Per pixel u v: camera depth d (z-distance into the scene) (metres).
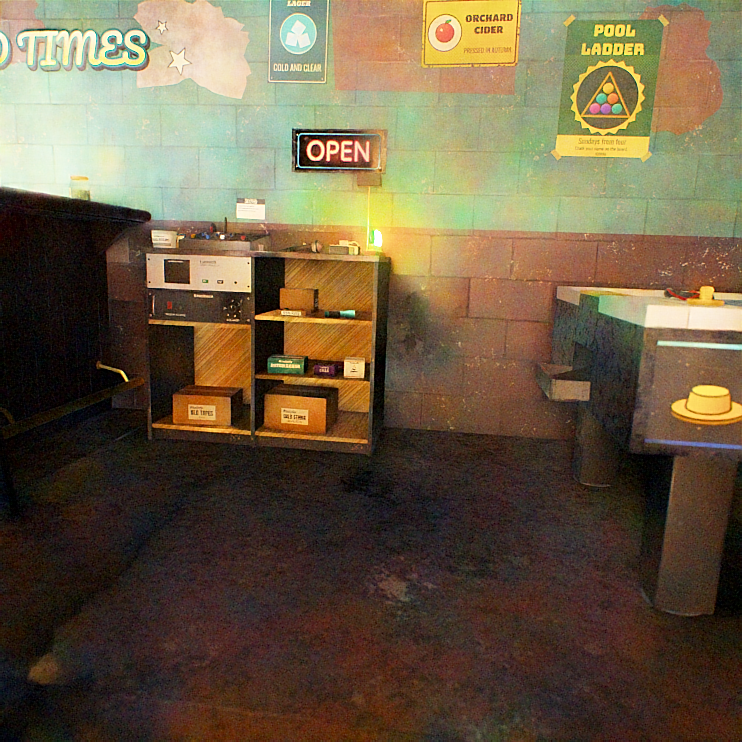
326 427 2.751
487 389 3.065
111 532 1.870
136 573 1.638
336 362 3.005
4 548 1.746
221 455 2.627
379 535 1.919
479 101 2.821
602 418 1.684
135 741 1.076
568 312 2.234
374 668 1.292
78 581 1.587
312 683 1.240
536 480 2.465
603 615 1.522
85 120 3.084
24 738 1.073
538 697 1.224
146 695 1.189
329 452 2.723
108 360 3.261
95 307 3.110
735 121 2.696
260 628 1.416
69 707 1.150
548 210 2.869
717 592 1.653
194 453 2.640
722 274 2.820
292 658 1.315
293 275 3.077
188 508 2.068
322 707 1.174
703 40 2.654
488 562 1.771
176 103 3.008
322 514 2.060
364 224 2.995
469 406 3.094
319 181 2.985
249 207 3.054
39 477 2.296
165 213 3.118
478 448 2.865
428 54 2.811
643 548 1.646
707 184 2.758
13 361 2.538
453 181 2.902
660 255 2.840
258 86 2.940
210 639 1.369
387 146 2.912
